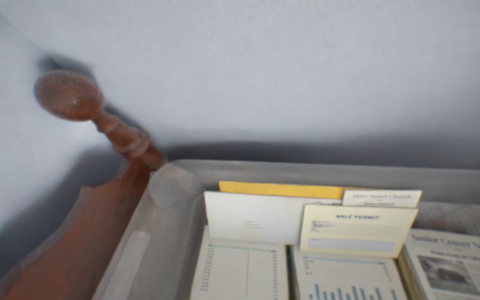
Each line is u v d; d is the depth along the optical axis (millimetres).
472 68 227
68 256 224
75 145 304
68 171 294
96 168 344
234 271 378
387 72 242
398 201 324
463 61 220
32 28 227
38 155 254
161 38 225
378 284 345
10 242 228
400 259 380
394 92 271
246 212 376
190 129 415
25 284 183
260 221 381
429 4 173
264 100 309
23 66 235
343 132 376
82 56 259
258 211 371
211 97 313
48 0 197
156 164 388
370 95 280
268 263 382
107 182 280
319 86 273
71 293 229
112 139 294
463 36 195
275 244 404
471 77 238
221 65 253
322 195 341
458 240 371
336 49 219
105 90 319
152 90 310
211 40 222
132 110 367
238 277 371
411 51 214
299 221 368
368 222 342
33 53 245
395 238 350
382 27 194
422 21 186
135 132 322
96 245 262
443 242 370
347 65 237
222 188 363
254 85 281
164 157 415
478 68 226
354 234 356
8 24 220
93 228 256
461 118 310
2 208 220
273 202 357
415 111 304
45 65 259
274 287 354
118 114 384
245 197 361
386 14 183
